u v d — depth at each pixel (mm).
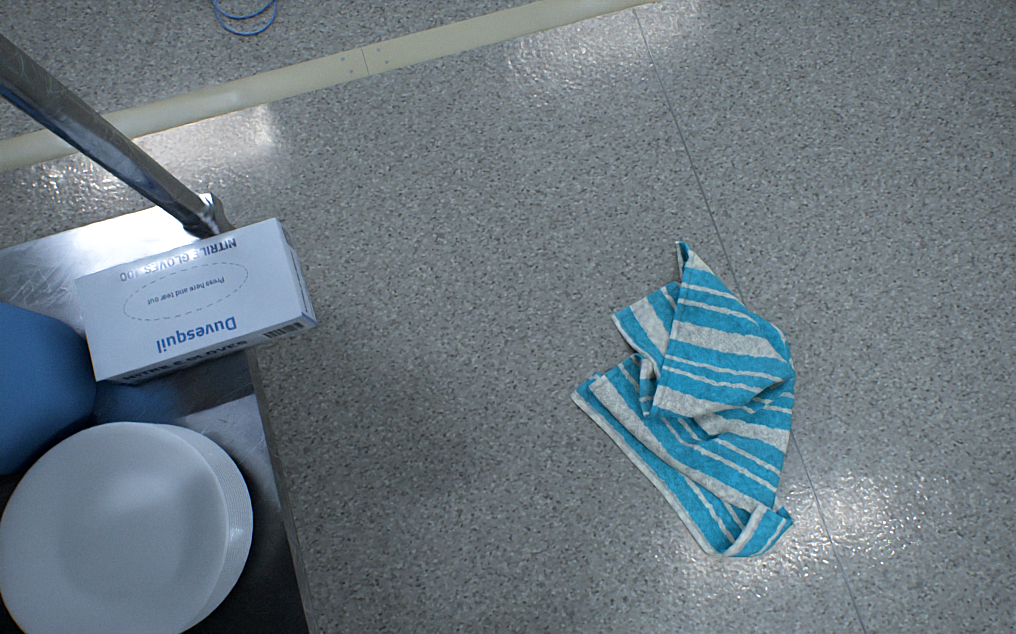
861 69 1119
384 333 1028
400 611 952
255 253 756
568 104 1103
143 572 684
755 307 1039
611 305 1039
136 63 1113
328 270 1047
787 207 1071
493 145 1088
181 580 677
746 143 1092
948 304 1042
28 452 720
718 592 959
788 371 966
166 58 1115
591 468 991
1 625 741
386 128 1093
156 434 696
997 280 1050
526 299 1040
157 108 1095
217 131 1090
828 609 955
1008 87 1114
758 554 954
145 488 700
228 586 713
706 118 1100
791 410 995
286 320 742
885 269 1052
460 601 955
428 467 990
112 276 750
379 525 974
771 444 973
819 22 1135
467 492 984
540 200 1071
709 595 958
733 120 1099
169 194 740
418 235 1058
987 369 1023
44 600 671
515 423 1003
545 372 1018
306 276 1044
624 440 995
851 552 970
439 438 998
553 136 1092
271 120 1094
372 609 952
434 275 1046
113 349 734
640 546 970
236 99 1099
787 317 1037
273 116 1096
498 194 1072
